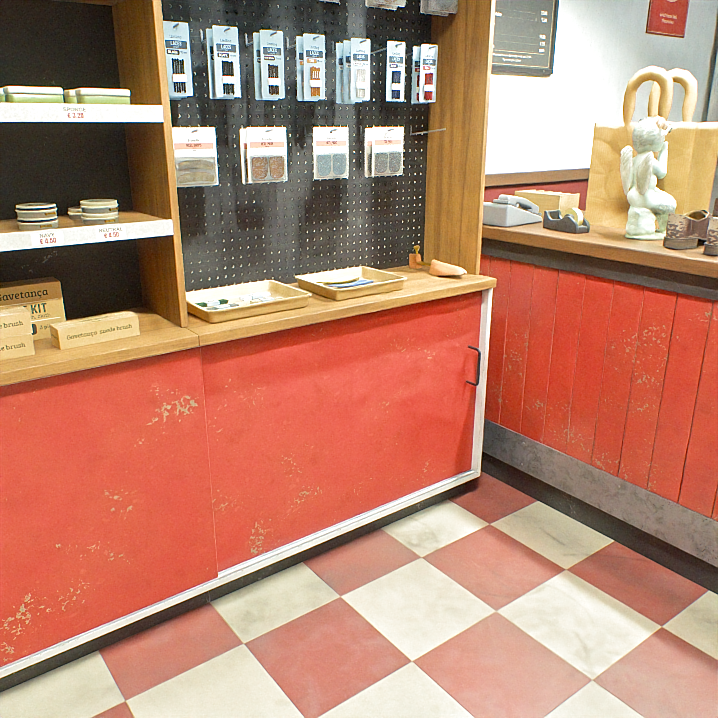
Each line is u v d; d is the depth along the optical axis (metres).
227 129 1.809
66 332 1.450
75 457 1.481
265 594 1.893
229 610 1.831
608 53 2.706
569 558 2.051
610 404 2.028
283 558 1.915
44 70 1.517
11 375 1.337
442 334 2.102
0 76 1.470
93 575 1.581
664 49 2.921
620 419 2.010
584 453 2.139
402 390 2.061
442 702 1.541
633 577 1.966
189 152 1.628
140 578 1.659
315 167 1.848
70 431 1.459
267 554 1.903
